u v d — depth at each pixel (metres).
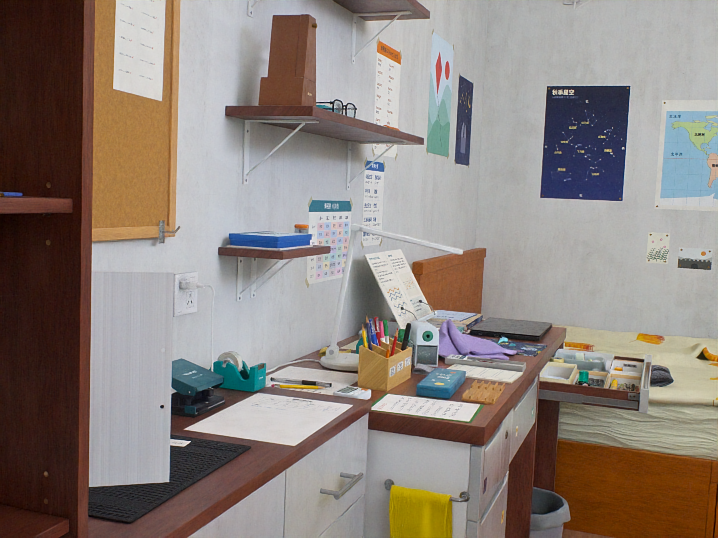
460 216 3.971
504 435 1.896
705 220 3.939
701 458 2.887
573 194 4.141
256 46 1.926
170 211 1.606
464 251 3.928
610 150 4.066
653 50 3.968
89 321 0.930
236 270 1.910
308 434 1.432
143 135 1.517
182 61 1.641
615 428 2.996
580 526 3.029
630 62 4.007
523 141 4.210
